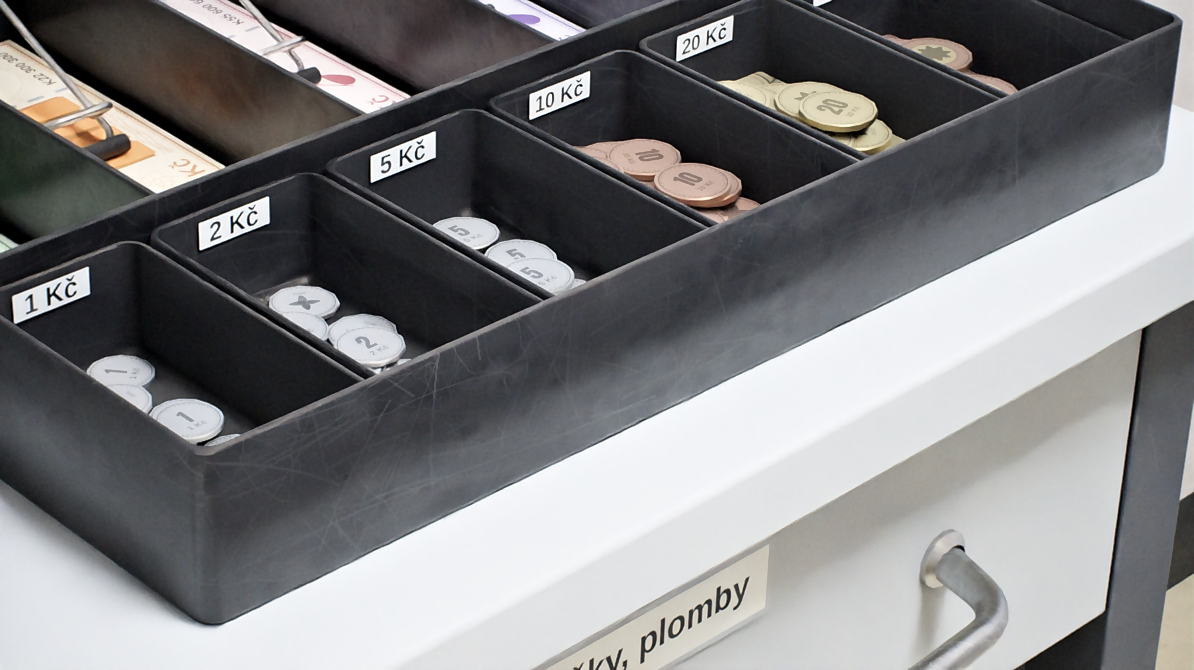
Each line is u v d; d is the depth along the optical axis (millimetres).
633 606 932
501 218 1048
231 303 933
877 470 996
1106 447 1151
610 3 1168
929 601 1105
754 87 1096
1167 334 1148
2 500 922
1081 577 1175
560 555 907
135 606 881
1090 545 1170
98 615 877
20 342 892
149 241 972
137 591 887
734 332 979
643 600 934
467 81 1040
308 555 886
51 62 1097
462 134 1042
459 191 1051
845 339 1011
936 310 1028
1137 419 1158
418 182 1036
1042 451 1120
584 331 929
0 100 1022
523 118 1059
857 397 983
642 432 962
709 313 967
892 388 988
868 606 1078
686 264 950
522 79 1058
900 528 1073
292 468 867
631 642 985
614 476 942
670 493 935
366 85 1136
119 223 961
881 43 1093
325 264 1011
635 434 961
